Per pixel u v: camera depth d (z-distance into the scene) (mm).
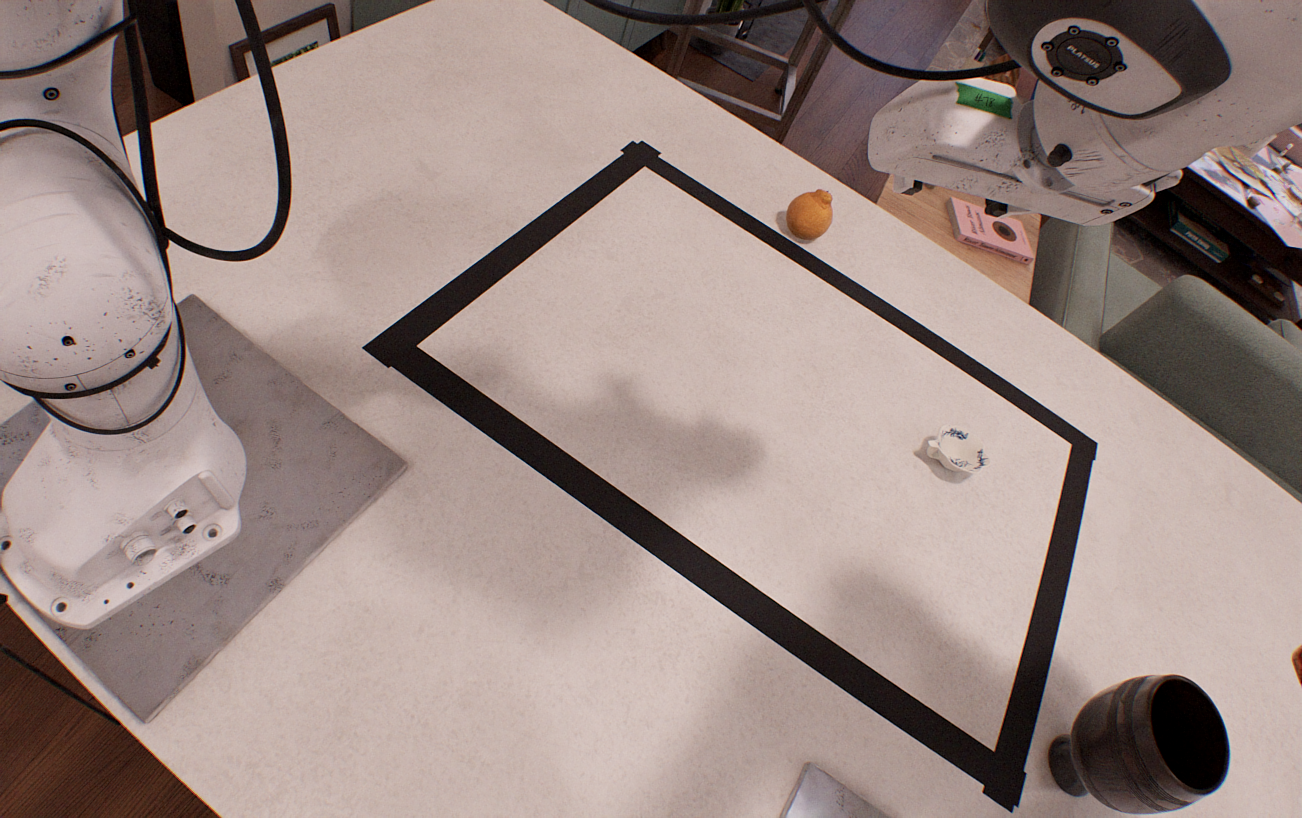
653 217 1049
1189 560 957
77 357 328
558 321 887
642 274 975
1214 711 628
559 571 706
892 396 974
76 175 338
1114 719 630
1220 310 1272
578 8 2015
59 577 524
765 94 2870
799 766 660
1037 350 1126
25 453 608
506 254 927
